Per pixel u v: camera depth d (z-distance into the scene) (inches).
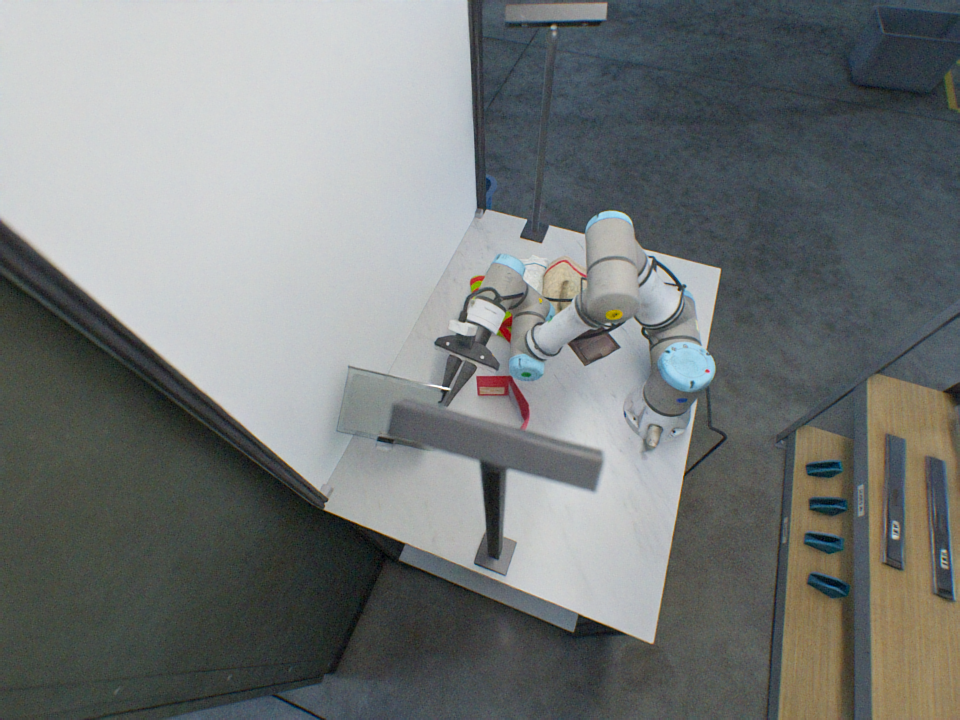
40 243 13.69
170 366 18.34
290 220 23.45
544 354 32.11
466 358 33.15
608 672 58.32
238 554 31.13
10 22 11.65
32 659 19.40
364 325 34.26
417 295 42.05
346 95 24.56
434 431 14.89
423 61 30.79
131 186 15.64
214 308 20.57
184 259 18.40
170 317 18.61
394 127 29.92
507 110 115.99
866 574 45.14
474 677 58.19
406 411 14.99
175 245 17.85
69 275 14.68
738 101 116.75
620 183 102.39
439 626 60.96
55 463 17.86
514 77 123.10
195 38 16.15
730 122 112.60
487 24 136.80
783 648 54.68
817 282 88.27
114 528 21.27
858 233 94.32
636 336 42.67
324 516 41.95
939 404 53.38
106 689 23.62
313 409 31.08
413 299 41.46
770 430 73.81
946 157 105.47
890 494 47.97
